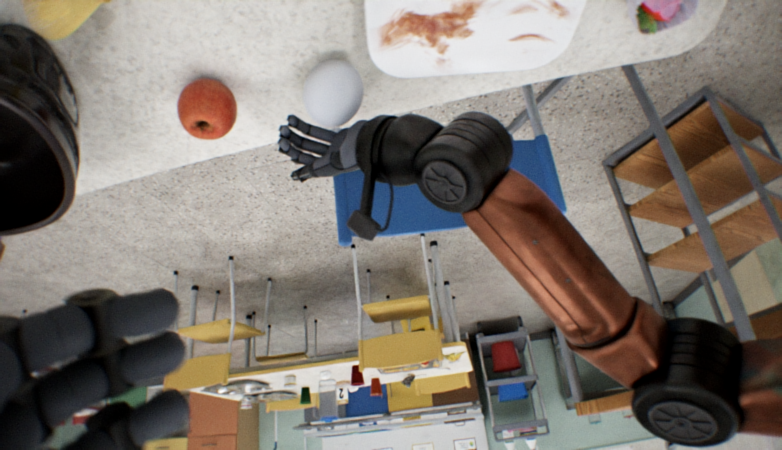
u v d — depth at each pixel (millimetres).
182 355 114
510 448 4016
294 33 425
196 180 1663
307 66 463
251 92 487
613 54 485
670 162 1000
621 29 453
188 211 1851
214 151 570
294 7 399
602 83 1409
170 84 461
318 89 429
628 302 380
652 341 368
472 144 348
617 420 4093
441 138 355
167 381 2112
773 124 1672
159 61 432
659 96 1483
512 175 382
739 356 357
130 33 398
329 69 425
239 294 2770
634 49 479
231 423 4425
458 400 4017
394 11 394
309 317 3343
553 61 489
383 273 2698
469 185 353
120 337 100
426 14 412
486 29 427
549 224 361
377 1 362
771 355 327
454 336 2758
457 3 404
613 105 1511
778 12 1153
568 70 503
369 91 505
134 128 513
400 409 4095
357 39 439
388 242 2315
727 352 362
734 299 837
